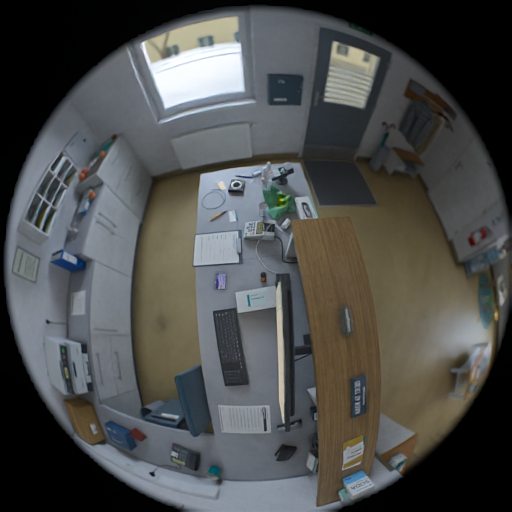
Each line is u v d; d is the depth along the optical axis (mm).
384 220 1982
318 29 513
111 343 1197
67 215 1058
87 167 1204
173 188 2255
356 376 531
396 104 1203
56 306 859
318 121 1733
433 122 964
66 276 1054
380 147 1882
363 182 2191
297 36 650
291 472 597
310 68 1032
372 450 379
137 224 1927
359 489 202
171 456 606
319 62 934
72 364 656
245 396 825
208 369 880
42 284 713
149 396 1394
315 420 749
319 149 2195
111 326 1262
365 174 2254
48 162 607
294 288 1015
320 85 1227
